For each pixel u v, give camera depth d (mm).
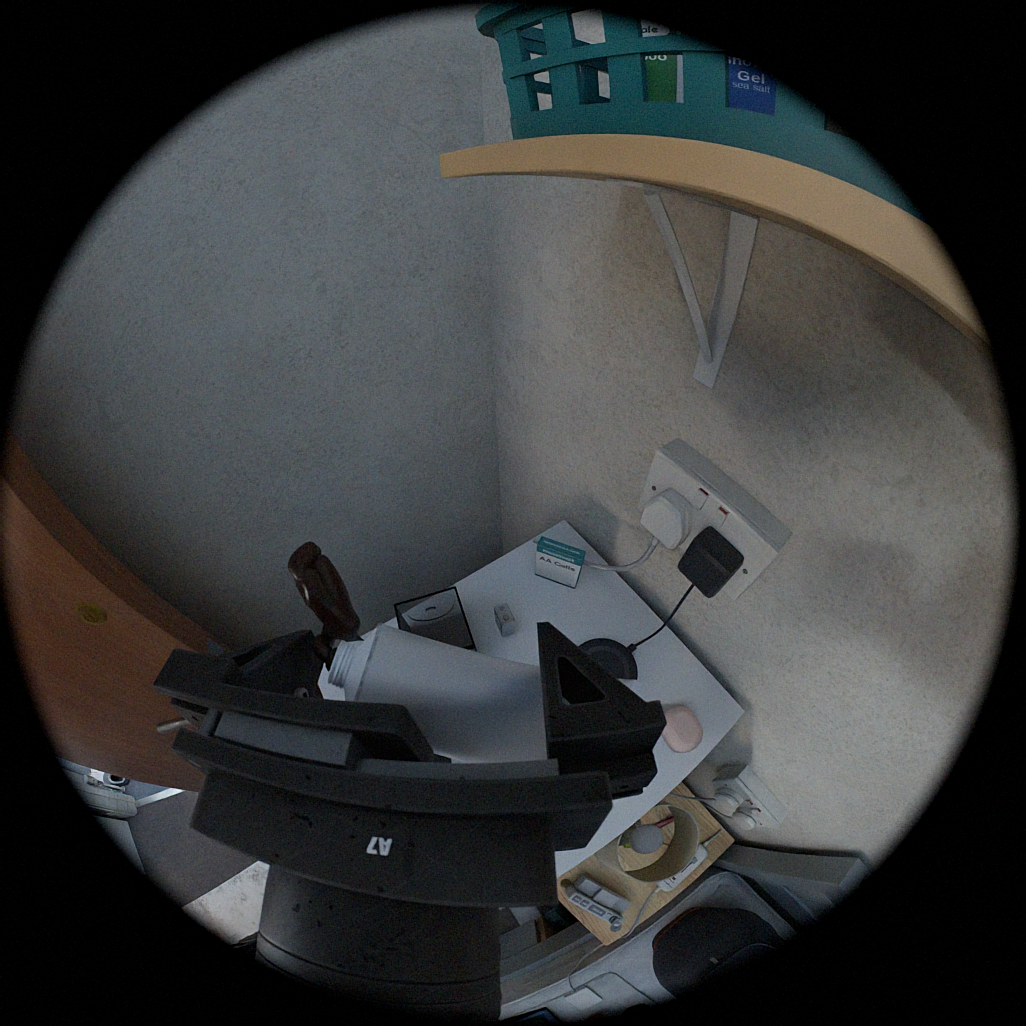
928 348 99
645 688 409
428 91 214
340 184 262
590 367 393
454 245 394
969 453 94
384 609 848
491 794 53
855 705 227
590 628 465
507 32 67
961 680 108
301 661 115
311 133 196
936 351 94
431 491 686
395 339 447
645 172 80
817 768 287
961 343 74
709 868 530
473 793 53
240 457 411
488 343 538
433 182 315
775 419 233
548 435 539
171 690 67
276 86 127
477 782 55
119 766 396
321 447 487
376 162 263
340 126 206
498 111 247
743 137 56
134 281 185
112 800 591
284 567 579
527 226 342
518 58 80
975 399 78
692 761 342
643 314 294
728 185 63
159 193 140
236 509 451
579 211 276
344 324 390
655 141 68
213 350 303
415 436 580
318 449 485
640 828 390
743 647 366
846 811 235
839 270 129
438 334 479
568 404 462
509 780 55
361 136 228
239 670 81
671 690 404
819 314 160
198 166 149
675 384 306
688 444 327
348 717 67
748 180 57
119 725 322
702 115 59
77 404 202
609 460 446
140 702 324
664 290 260
